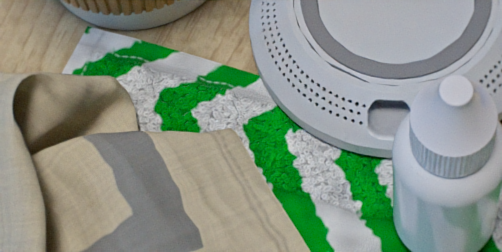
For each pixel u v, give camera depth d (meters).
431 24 0.417
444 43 0.413
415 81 0.408
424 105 0.336
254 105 0.433
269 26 0.428
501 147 0.353
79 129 0.429
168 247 0.397
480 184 0.349
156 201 0.401
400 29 0.417
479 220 0.368
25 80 0.395
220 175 0.415
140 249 0.394
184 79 0.440
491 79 0.411
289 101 0.421
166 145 0.410
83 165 0.403
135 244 0.395
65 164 0.404
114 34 0.450
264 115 0.431
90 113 0.425
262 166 0.423
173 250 0.397
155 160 0.406
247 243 0.408
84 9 0.439
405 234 0.390
